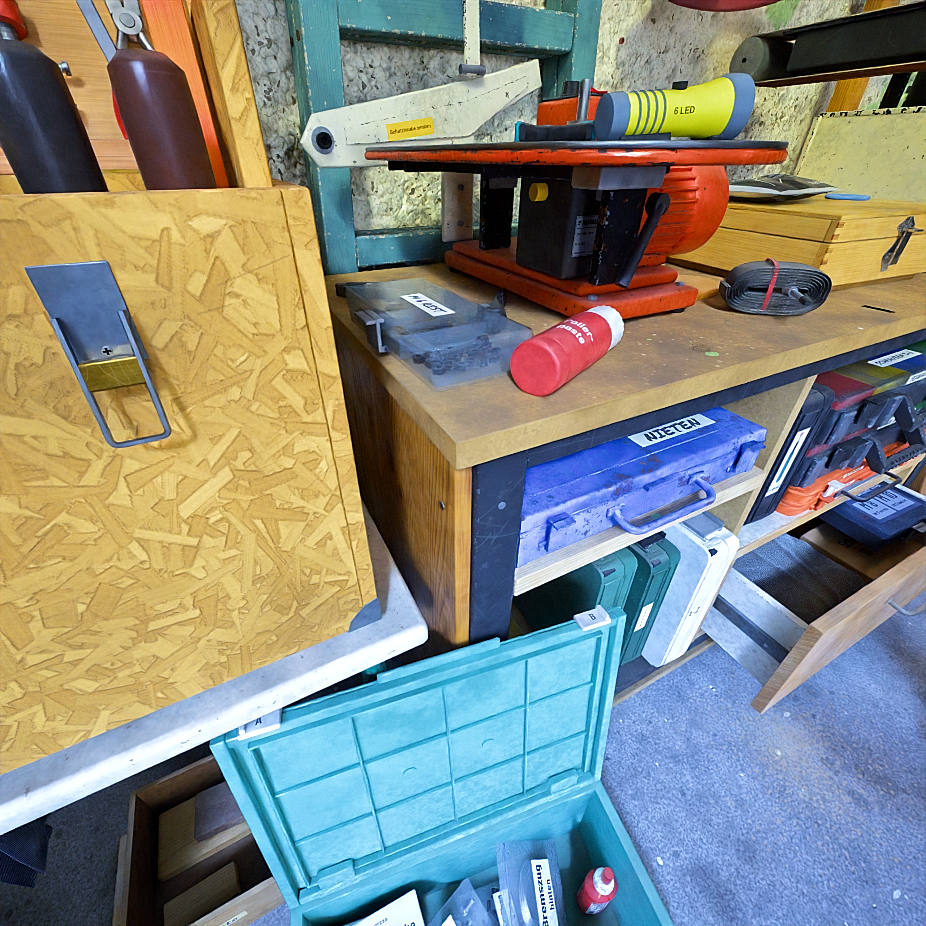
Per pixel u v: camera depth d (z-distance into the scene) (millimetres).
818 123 696
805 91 991
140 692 287
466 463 276
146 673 282
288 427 241
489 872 632
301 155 639
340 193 606
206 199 176
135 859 597
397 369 353
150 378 190
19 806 267
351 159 518
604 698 517
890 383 662
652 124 299
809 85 992
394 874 517
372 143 520
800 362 405
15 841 451
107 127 374
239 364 213
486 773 520
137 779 740
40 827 500
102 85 371
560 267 425
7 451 189
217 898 604
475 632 427
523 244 466
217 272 190
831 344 415
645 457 473
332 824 468
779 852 662
